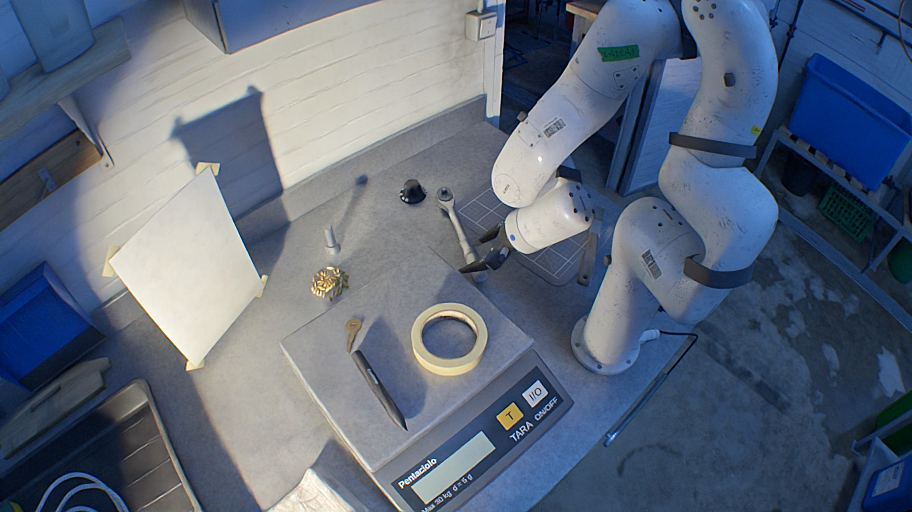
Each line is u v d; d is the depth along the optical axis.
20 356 0.534
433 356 0.580
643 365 0.709
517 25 3.863
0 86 0.303
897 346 1.527
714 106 0.381
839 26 1.804
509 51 3.223
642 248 0.505
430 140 1.094
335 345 0.616
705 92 0.389
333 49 0.772
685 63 1.702
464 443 0.566
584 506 1.273
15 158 0.432
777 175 2.438
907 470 0.814
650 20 0.408
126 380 0.669
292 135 0.829
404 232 0.916
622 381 0.691
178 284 0.596
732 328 1.704
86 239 0.606
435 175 1.034
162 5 0.497
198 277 0.634
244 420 0.643
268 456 0.605
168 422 0.625
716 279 0.413
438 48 0.944
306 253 0.881
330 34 0.746
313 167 0.914
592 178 2.350
